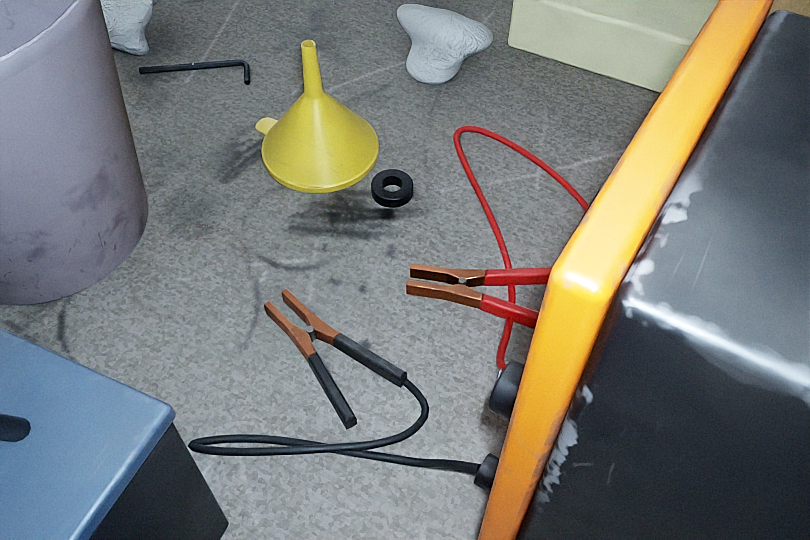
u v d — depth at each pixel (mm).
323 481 525
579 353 243
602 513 326
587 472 307
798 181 250
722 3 306
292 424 551
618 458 285
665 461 268
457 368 581
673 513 292
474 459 536
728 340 213
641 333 225
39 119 477
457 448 541
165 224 669
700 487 268
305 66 640
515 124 753
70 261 586
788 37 299
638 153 251
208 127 748
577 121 756
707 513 278
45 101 473
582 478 313
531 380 270
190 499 430
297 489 521
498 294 624
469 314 612
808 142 262
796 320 216
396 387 570
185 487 418
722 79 277
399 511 512
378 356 569
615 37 757
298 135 678
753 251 232
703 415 237
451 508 514
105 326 603
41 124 481
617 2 763
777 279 225
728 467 250
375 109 766
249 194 692
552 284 225
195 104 769
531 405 283
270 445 541
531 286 630
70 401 366
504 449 326
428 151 729
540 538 386
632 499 302
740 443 237
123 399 367
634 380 244
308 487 522
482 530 415
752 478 247
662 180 244
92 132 528
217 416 555
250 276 634
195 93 779
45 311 611
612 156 726
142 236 661
